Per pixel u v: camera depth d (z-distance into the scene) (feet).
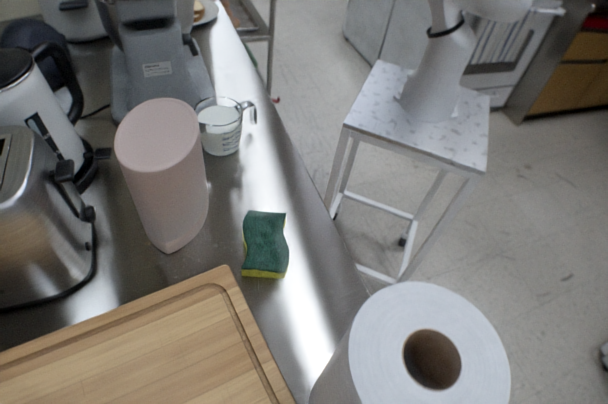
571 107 8.192
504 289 5.293
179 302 1.485
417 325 0.873
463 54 2.669
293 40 9.441
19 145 1.301
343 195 5.329
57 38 2.453
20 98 1.480
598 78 7.610
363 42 8.917
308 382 1.469
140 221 1.883
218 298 1.513
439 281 5.286
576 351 4.734
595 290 5.411
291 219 1.985
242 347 1.397
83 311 1.554
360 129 2.992
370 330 0.855
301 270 1.792
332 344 1.578
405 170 6.704
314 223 1.982
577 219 6.370
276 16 10.292
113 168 2.096
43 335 1.464
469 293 5.202
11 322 1.478
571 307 5.182
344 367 0.844
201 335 1.410
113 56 2.657
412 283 0.945
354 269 1.825
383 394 0.766
